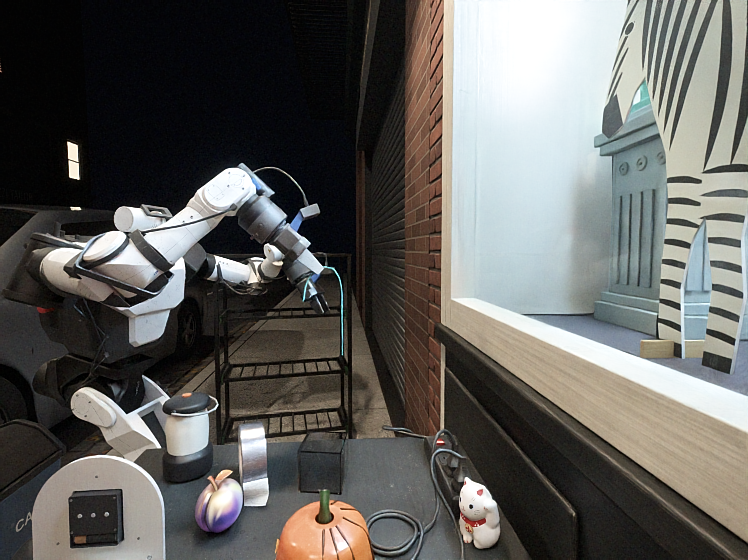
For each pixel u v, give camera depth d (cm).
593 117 109.2
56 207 318.3
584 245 111.2
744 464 28.8
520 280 110.3
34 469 134.7
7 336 211.6
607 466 40.4
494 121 107.1
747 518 28.7
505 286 110.1
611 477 39.9
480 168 107.5
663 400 35.8
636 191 90.6
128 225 100.2
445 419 105.8
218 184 77.5
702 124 60.8
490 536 55.3
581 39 107.7
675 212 65.8
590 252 111.5
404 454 81.4
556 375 53.2
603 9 107.7
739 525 29.3
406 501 66.4
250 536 58.6
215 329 218.4
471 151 102.0
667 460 35.5
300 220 87.0
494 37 105.8
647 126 84.4
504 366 70.0
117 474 49.9
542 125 108.2
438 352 141.6
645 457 38.0
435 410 149.1
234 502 59.4
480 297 109.7
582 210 110.6
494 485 72.3
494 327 74.4
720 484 30.6
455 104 101.0
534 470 57.5
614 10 108.0
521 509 61.6
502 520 61.9
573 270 111.4
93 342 98.8
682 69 64.5
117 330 98.9
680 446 34.1
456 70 100.5
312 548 43.8
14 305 219.7
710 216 59.5
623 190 95.0
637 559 39.3
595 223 111.1
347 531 45.9
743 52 54.7
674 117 66.0
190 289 465.8
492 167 107.8
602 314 99.7
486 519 55.7
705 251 79.5
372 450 83.1
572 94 108.4
